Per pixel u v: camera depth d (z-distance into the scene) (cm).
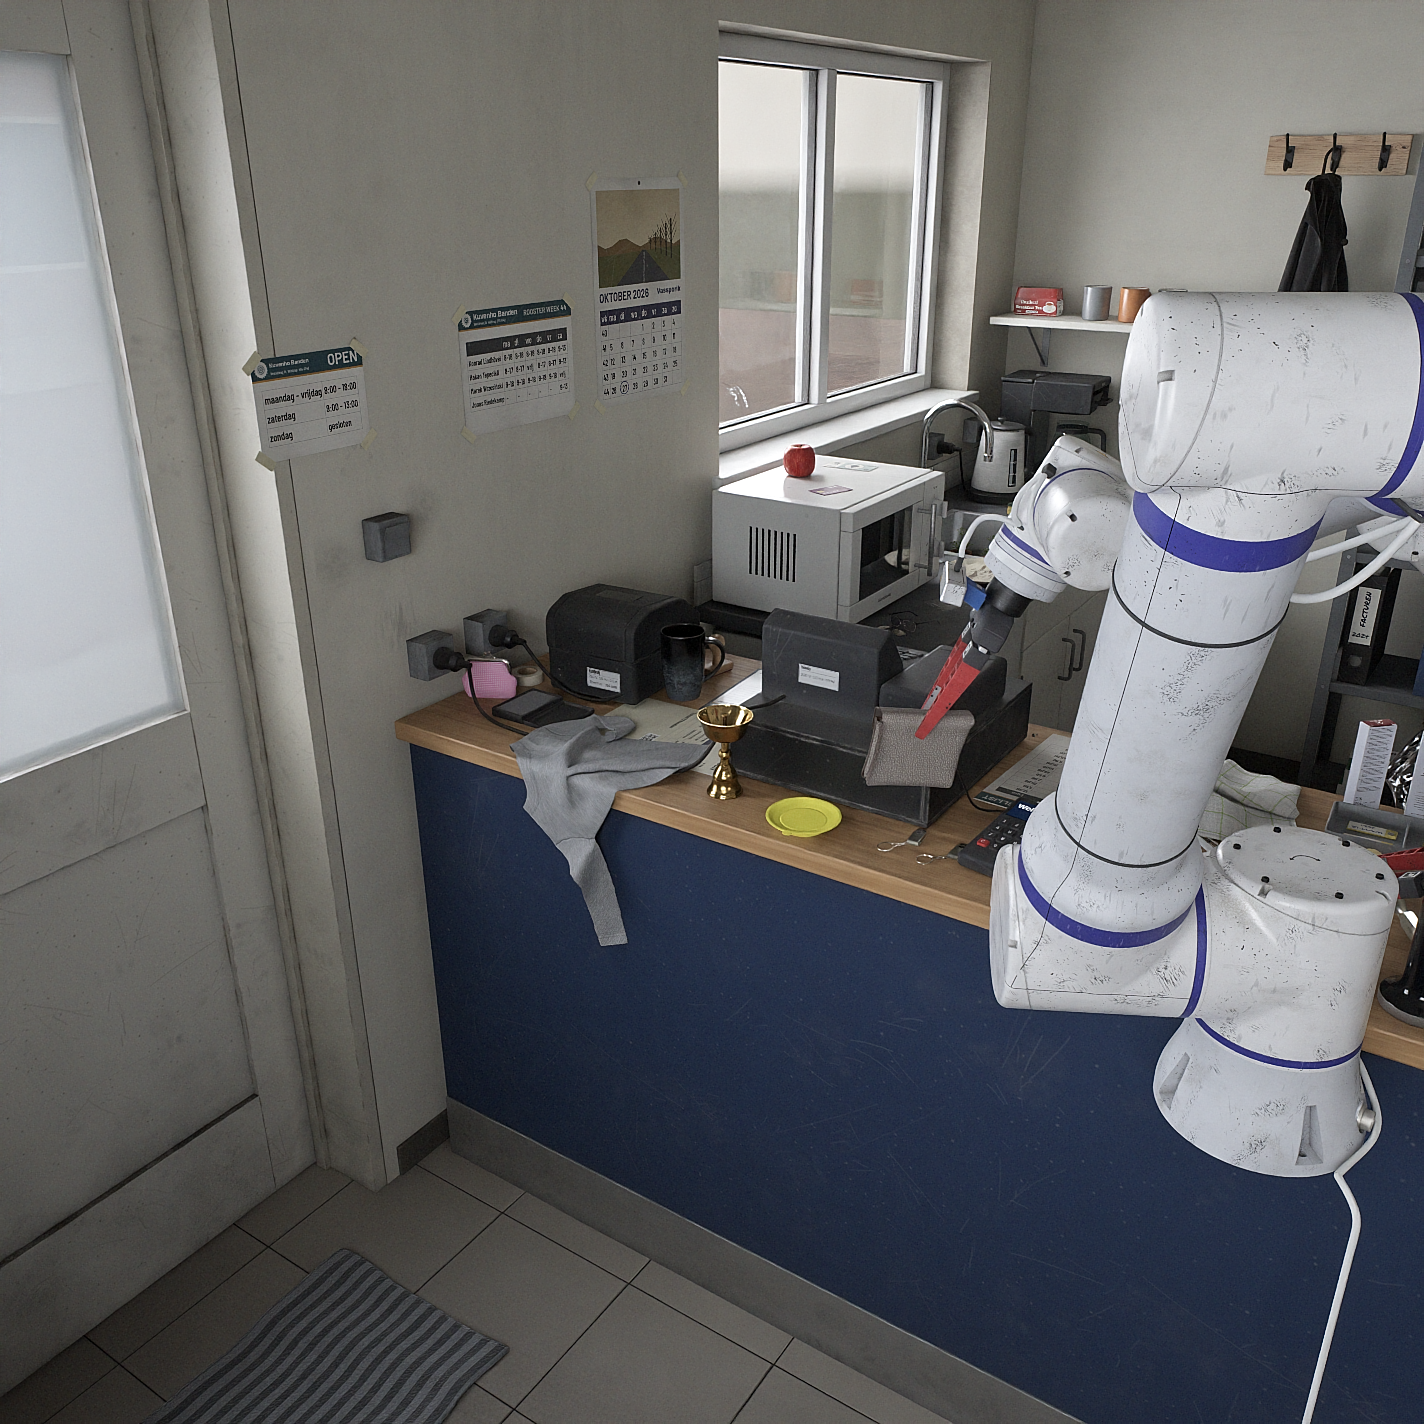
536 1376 211.1
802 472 294.5
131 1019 213.5
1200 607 84.0
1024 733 211.6
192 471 198.9
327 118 186.9
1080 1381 185.4
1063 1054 168.1
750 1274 218.8
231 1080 234.5
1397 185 344.8
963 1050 177.2
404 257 204.3
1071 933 112.4
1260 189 363.2
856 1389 208.6
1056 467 141.6
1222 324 73.2
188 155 180.1
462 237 213.5
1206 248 376.0
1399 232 348.0
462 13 203.2
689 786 198.0
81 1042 206.5
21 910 192.8
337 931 225.2
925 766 160.8
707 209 267.9
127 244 182.4
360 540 209.6
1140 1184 168.1
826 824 184.1
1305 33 345.0
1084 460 139.5
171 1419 203.1
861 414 363.7
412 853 236.3
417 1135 254.0
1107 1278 176.4
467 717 223.1
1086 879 109.5
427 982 247.8
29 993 196.9
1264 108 356.1
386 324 204.3
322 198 189.2
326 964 230.9
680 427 277.0
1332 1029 117.2
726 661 243.1
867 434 343.9
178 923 217.1
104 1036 209.8
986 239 387.0
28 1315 207.9
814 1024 191.4
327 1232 239.8
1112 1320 178.3
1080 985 117.5
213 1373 210.6
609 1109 226.2
